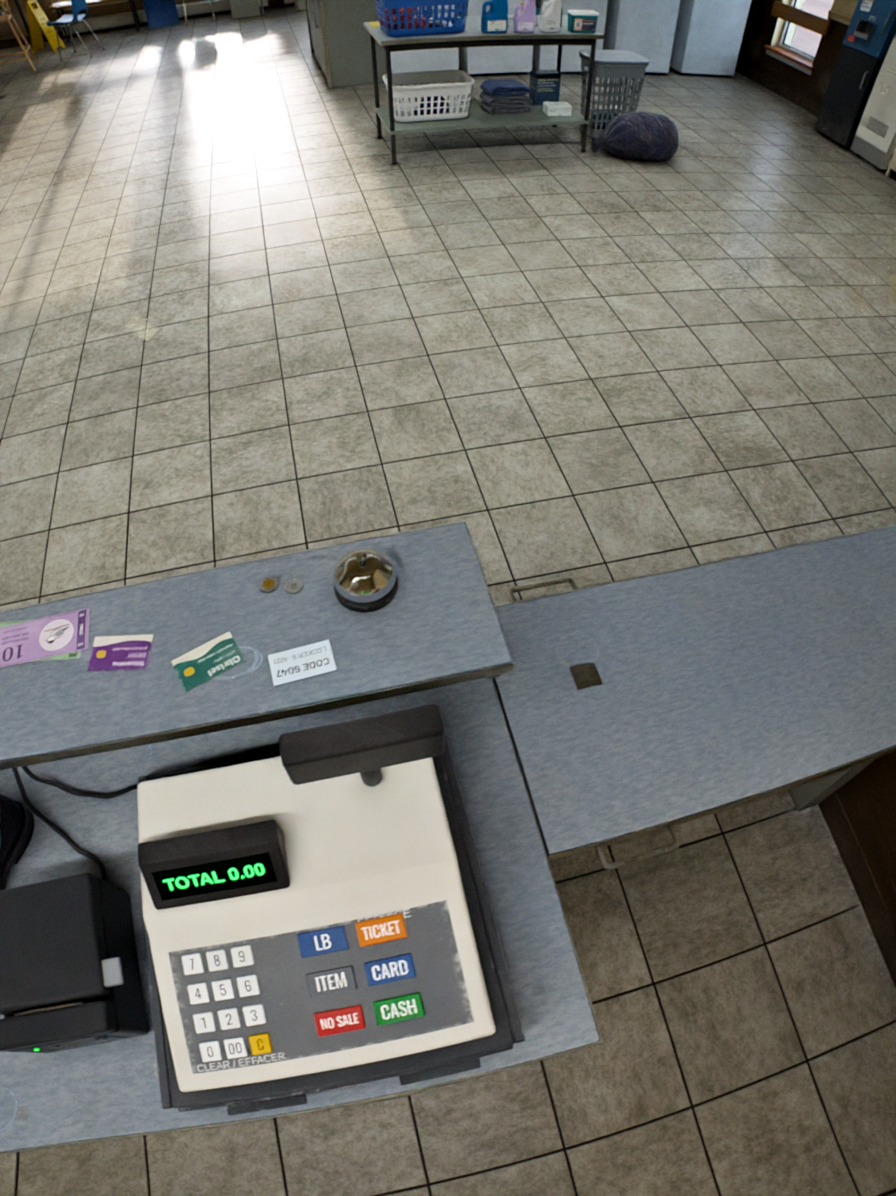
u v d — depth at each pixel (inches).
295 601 36.85
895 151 174.09
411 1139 54.56
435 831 28.73
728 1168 51.48
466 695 40.74
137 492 101.46
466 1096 56.75
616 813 36.46
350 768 27.09
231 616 36.39
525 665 41.89
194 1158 53.27
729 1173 51.23
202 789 29.90
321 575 37.81
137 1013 29.32
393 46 146.04
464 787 37.51
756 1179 50.76
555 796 37.14
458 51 218.09
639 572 90.85
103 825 36.32
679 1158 52.34
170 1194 51.39
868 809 62.94
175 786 29.98
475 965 26.89
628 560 92.03
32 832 35.89
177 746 39.11
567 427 107.39
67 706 33.40
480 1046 26.46
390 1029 25.88
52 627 36.14
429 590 37.09
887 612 43.40
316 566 38.17
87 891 29.23
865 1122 52.62
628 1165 52.34
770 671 41.14
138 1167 52.61
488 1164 53.07
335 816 29.17
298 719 40.04
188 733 33.10
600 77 168.77
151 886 26.54
